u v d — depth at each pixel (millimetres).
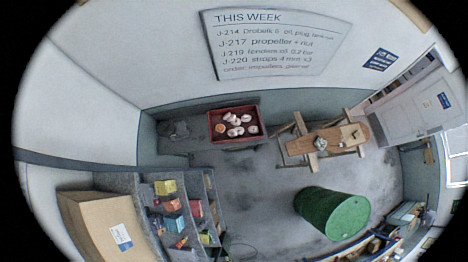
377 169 1681
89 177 351
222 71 684
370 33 324
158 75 609
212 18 324
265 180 1726
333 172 1726
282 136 1939
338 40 437
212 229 1012
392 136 1463
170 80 683
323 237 1329
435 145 756
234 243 1372
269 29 410
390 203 1376
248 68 687
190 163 1814
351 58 584
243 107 1105
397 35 234
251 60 620
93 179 363
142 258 190
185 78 700
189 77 699
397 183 1515
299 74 777
